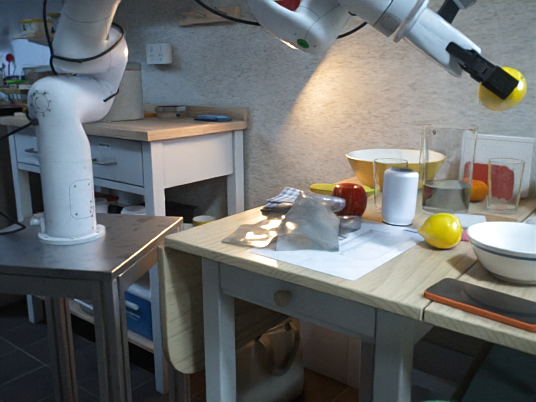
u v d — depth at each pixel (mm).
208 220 1992
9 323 2254
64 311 1286
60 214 998
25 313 2347
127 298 1835
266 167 1857
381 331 777
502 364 1060
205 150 1758
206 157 1766
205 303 1012
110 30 1001
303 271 800
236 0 1808
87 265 892
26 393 1760
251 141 1879
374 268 808
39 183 2466
